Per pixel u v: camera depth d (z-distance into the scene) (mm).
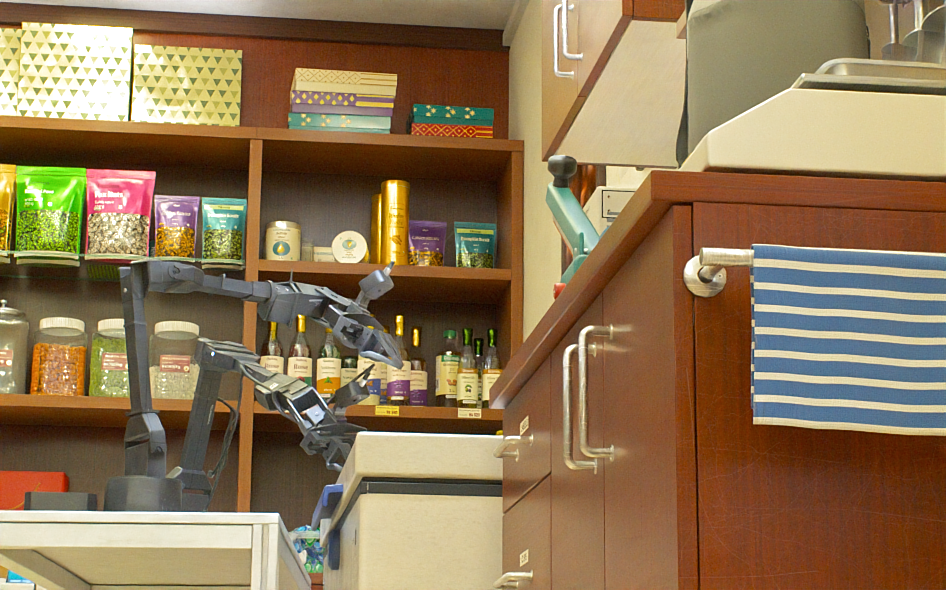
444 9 6336
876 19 2815
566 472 2362
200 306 6184
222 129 5988
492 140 6088
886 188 1885
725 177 1867
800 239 1862
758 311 1756
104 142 6042
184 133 5970
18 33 6257
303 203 6301
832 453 1819
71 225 5935
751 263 1770
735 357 1828
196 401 3926
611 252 2040
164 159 6203
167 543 3106
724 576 1781
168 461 6063
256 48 6411
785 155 1888
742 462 1806
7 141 6042
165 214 5973
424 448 2936
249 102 6367
